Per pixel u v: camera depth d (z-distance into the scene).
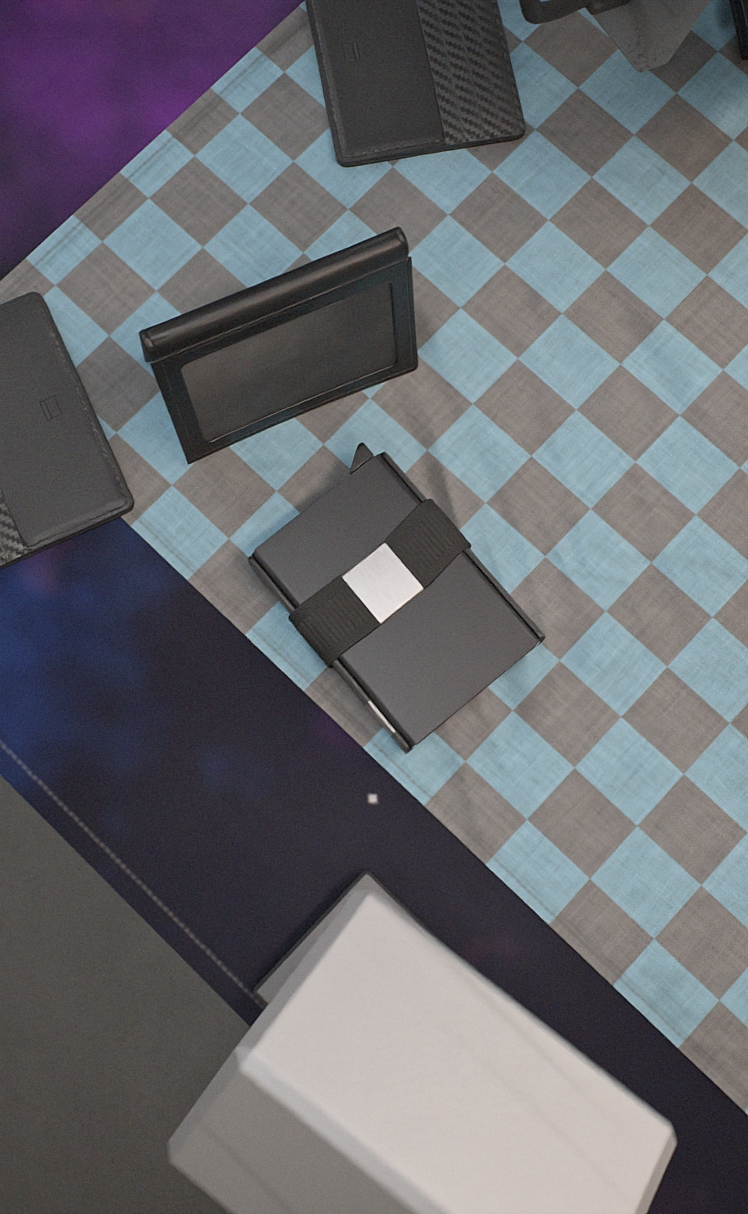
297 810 0.540
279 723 0.547
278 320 0.508
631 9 0.477
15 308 0.575
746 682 0.550
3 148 0.598
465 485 0.567
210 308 0.496
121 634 0.554
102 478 0.560
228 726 0.546
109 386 0.575
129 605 0.556
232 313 0.496
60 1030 1.303
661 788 0.541
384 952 0.149
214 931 0.530
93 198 0.592
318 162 0.596
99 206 0.592
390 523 0.546
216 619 0.555
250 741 0.545
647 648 0.553
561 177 0.595
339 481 0.567
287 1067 0.137
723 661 0.552
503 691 0.549
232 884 0.534
